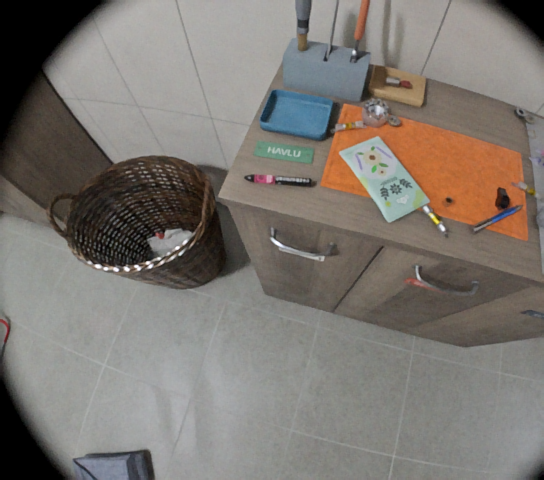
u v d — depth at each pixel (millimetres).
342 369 1230
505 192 485
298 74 549
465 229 475
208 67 747
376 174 491
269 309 1315
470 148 538
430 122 562
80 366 1191
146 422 1125
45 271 1345
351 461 1099
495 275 472
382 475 1080
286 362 1235
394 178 489
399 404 1183
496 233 475
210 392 1181
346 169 509
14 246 1389
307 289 966
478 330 874
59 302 1291
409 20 514
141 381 1184
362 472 1084
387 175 491
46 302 1288
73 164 1157
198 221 1320
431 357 1255
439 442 1127
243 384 1198
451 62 566
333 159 516
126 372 1194
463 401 1188
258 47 659
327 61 516
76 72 843
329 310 1193
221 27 627
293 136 536
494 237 472
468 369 1238
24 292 1300
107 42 713
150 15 619
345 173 506
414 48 565
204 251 998
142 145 1189
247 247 731
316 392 1195
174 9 598
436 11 480
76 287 1322
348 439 1130
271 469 1082
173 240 1203
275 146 524
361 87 540
